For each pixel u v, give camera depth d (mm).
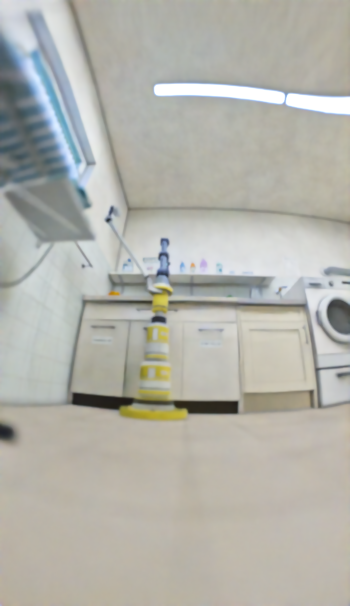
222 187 2609
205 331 1605
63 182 675
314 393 1399
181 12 1082
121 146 2105
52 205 774
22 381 984
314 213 2823
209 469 353
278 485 247
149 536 143
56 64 1005
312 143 1829
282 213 2914
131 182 2584
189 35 1147
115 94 1533
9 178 624
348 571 119
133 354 1553
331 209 2685
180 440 607
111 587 102
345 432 485
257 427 813
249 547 127
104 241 2178
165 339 1362
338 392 1338
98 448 453
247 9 1075
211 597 99
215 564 115
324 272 2444
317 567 117
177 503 218
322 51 1194
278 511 174
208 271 2531
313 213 2827
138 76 1384
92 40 1181
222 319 1638
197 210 2960
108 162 2089
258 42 1161
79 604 97
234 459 409
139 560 116
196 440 610
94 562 113
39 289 1154
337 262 2541
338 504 170
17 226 926
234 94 1451
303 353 1519
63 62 1004
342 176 2121
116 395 1436
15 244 928
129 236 2802
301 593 105
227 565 114
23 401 973
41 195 720
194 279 2359
